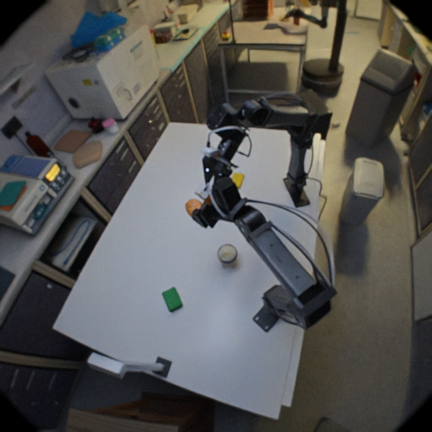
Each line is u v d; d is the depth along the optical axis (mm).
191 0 2505
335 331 1509
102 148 1426
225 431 1301
